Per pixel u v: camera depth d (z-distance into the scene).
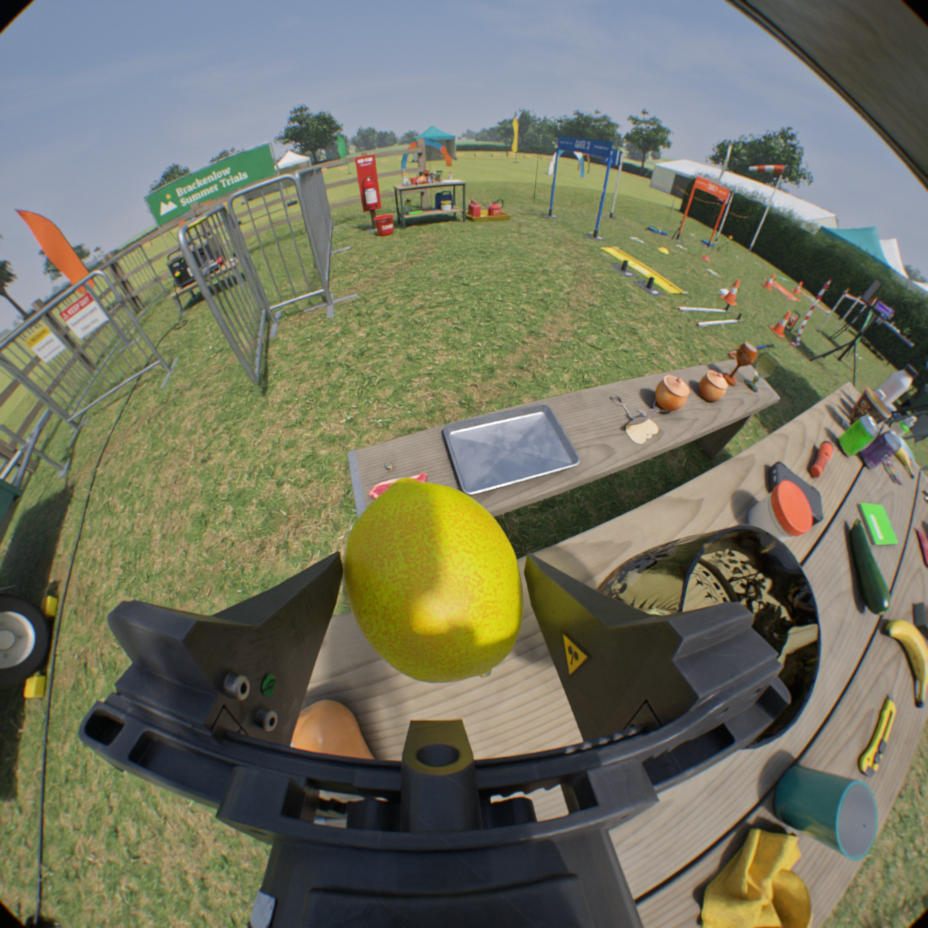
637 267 2.688
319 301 2.167
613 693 0.062
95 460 1.333
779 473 0.367
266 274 2.773
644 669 0.053
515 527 1.139
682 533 0.349
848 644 0.213
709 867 0.106
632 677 0.056
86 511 1.097
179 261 2.056
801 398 1.656
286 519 1.137
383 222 2.968
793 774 0.135
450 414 1.441
